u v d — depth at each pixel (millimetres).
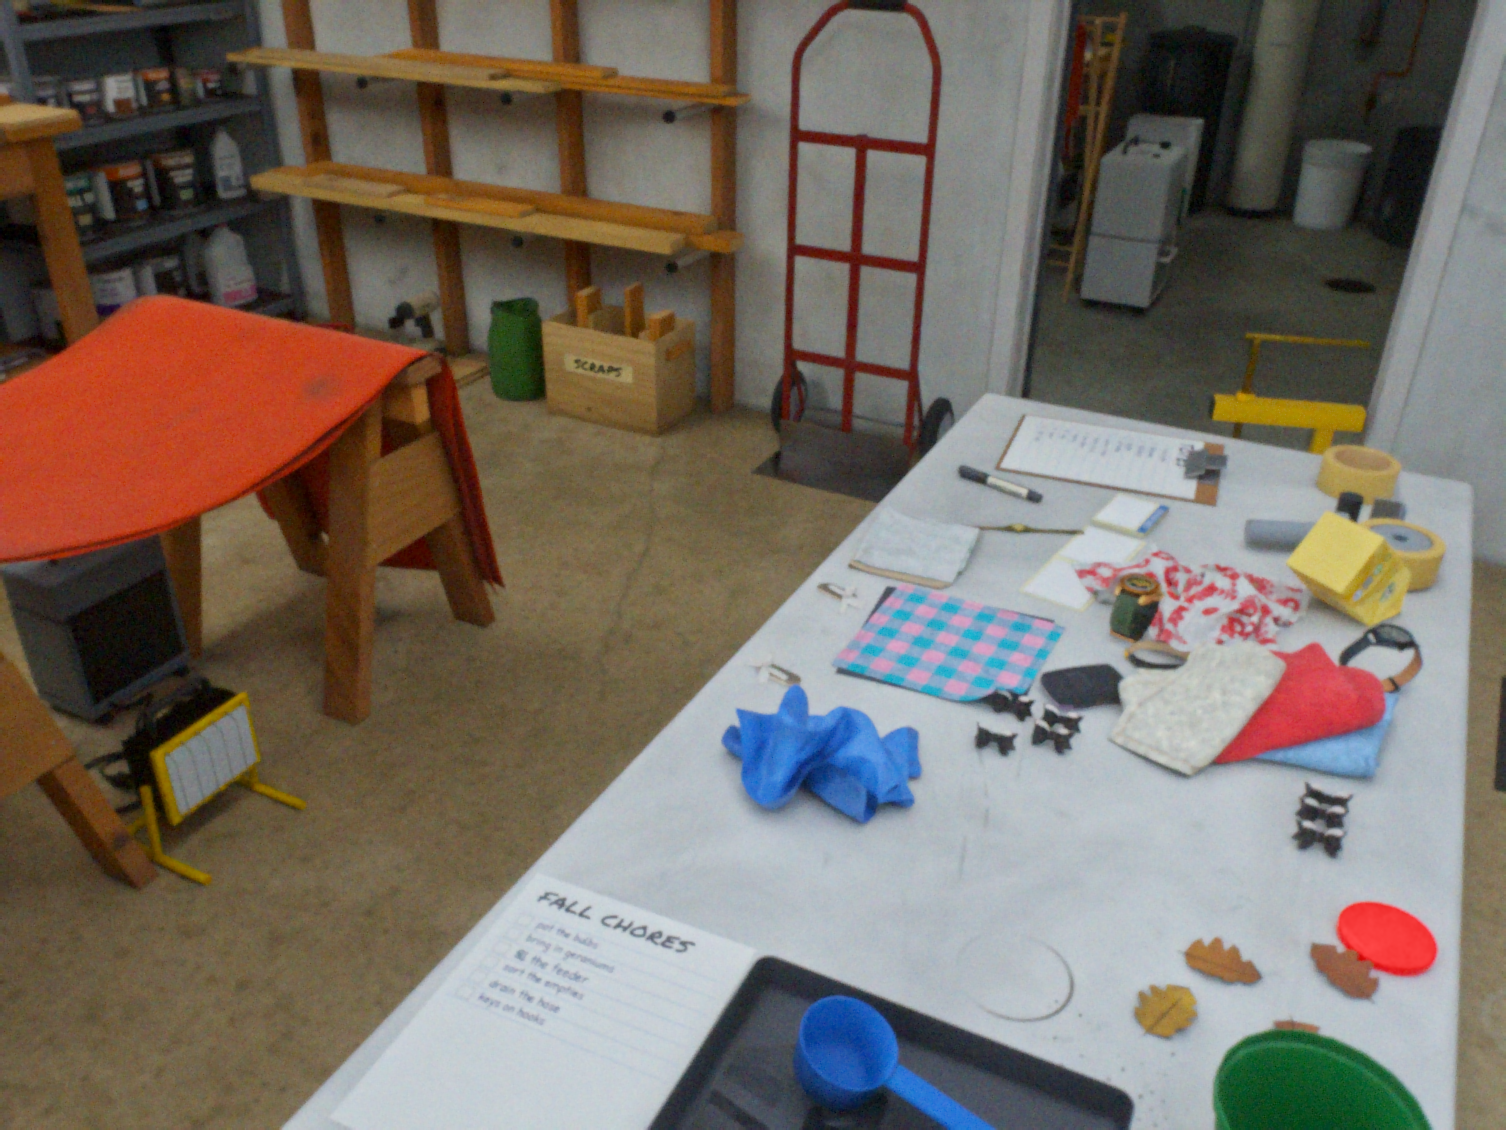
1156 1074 955
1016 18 3132
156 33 4383
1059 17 3122
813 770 1214
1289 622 1520
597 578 3066
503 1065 954
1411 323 3009
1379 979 1039
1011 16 3136
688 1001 1010
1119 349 4538
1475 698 2669
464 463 2578
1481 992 1975
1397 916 1087
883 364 3718
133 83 3950
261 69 4270
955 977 1035
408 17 3959
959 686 1393
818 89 3446
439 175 4087
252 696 2624
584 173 3898
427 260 4356
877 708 1360
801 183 3589
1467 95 2762
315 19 4130
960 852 1165
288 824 2282
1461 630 1512
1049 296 5075
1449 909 1109
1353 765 1252
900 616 1520
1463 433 3072
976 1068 950
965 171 3357
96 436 2206
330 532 2457
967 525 1728
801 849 1166
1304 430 3913
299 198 4506
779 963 1006
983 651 1455
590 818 1200
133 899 2115
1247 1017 1003
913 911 1099
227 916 2084
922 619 1514
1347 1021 1001
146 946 2025
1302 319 4859
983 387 3603
